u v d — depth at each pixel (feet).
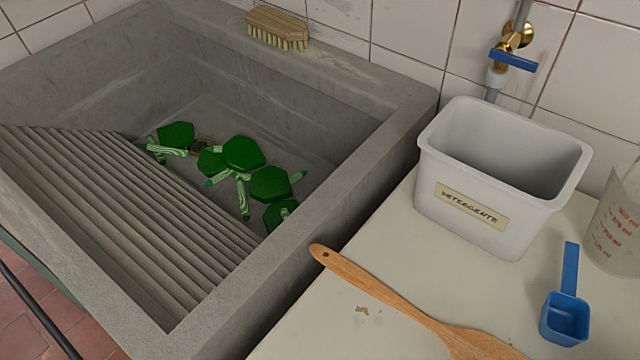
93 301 1.694
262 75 3.280
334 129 3.112
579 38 1.811
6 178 2.152
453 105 1.755
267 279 1.730
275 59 2.800
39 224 1.954
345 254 1.813
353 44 2.674
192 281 2.047
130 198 2.597
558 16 1.810
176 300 1.891
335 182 2.030
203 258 2.301
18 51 2.926
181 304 1.883
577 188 2.278
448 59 2.296
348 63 2.645
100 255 1.975
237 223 2.842
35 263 3.777
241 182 3.265
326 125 3.146
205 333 1.588
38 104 2.941
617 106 1.884
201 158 3.450
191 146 3.638
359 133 2.950
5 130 2.748
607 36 1.739
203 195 3.288
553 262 1.743
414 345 1.556
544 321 1.495
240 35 2.921
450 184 1.652
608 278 1.686
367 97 2.458
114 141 3.335
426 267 1.756
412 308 1.621
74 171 2.626
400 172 2.469
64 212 2.177
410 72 2.521
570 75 1.932
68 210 2.217
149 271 2.016
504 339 1.554
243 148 3.383
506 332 1.570
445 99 2.478
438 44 2.277
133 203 2.553
